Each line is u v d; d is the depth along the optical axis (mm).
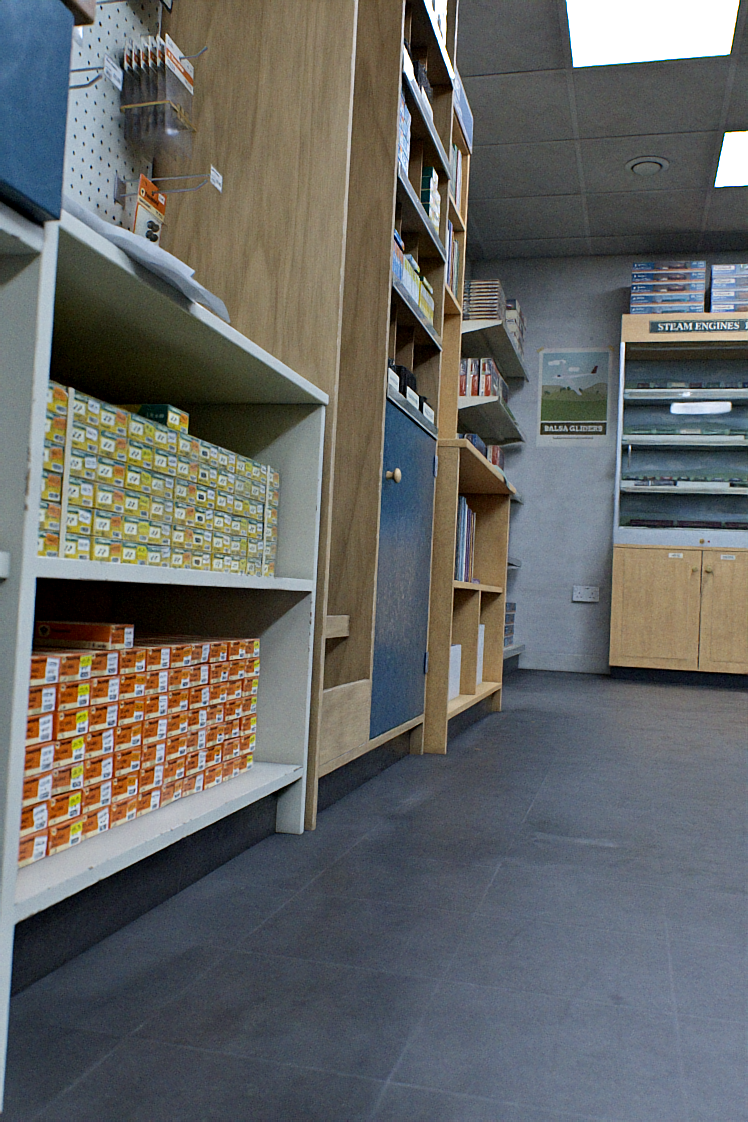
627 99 4051
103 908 1069
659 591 5271
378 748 2141
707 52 3682
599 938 1157
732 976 1057
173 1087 765
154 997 930
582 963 1073
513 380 5896
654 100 4048
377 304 1965
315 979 992
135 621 1669
